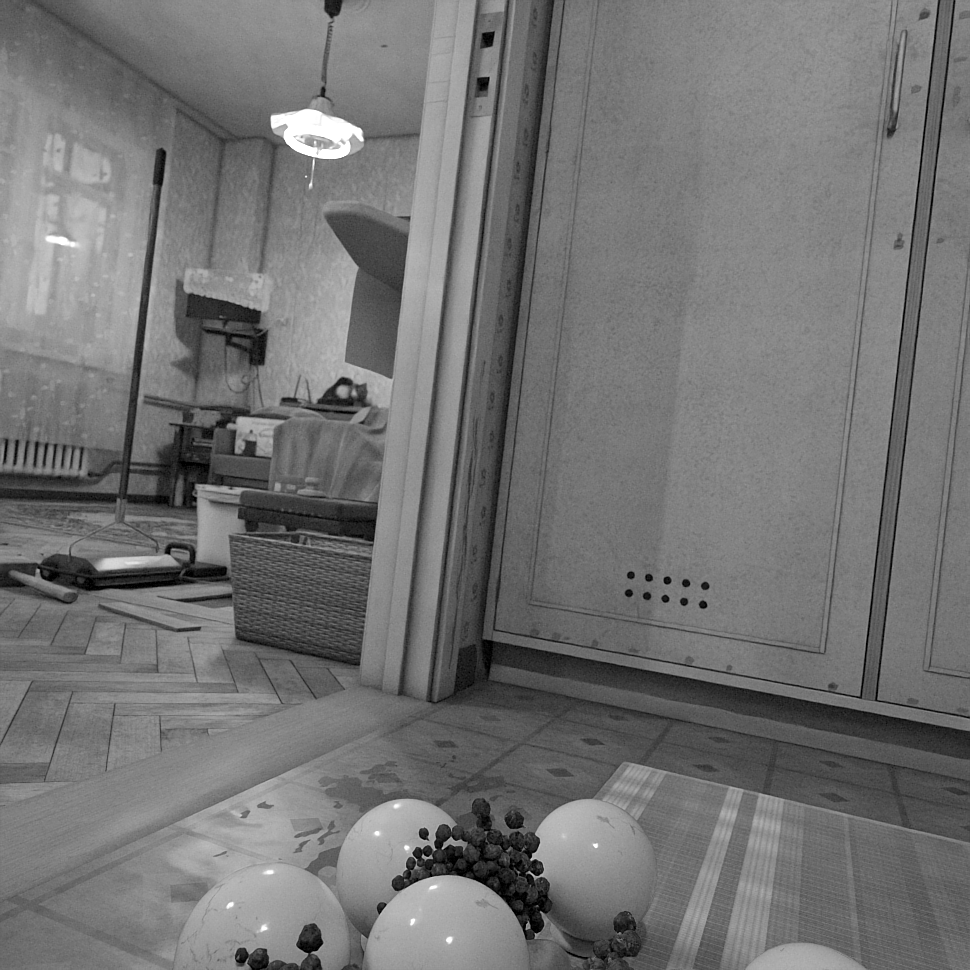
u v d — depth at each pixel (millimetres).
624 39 1393
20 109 4505
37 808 751
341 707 1186
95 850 690
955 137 1193
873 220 1230
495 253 1316
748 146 1306
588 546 1378
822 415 1246
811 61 1275
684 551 1316
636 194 1373
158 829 747
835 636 1225
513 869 577
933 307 1194
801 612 1245
